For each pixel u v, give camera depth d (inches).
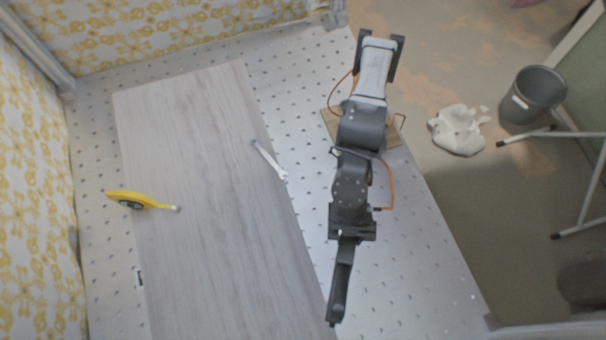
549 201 80.69
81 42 47.25
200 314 39.69
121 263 41.86
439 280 40.76
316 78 50.99
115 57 50.93
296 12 53.64
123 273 41.44
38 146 41.03
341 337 38.72
